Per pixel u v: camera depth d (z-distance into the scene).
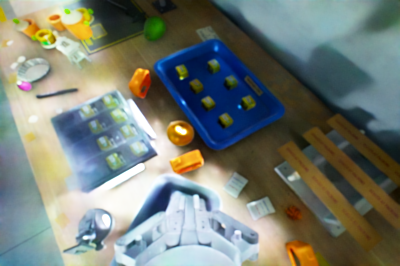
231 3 0.671
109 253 0.406
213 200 0.329
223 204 0.444
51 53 0.638
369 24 0.376
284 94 0.566
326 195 0.398
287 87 0.576
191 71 0.601
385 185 0.406
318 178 0.413
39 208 1.180
